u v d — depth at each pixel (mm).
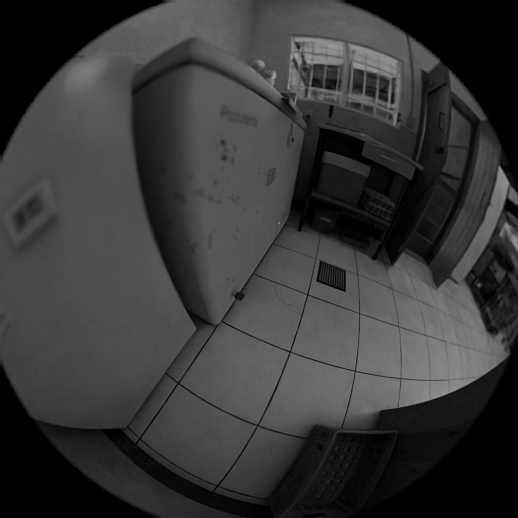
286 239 1160
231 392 432
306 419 353
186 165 206
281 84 803
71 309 120
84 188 107
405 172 582
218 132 219
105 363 183
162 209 283
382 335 599
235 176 337
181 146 182
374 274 951
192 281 414
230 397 417
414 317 659
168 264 425
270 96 286
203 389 427
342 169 890
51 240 79
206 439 277
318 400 408
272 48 497
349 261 1035
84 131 64
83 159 86
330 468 154
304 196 1478
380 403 337
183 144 181
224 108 195
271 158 490
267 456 241
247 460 225
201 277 386
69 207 95
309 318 690
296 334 628
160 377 389
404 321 647
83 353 133
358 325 656
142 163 225
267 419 360
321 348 577
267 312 705
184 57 71
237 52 510
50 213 65
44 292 72
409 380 371
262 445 278
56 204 74
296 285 838
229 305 633
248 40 429
